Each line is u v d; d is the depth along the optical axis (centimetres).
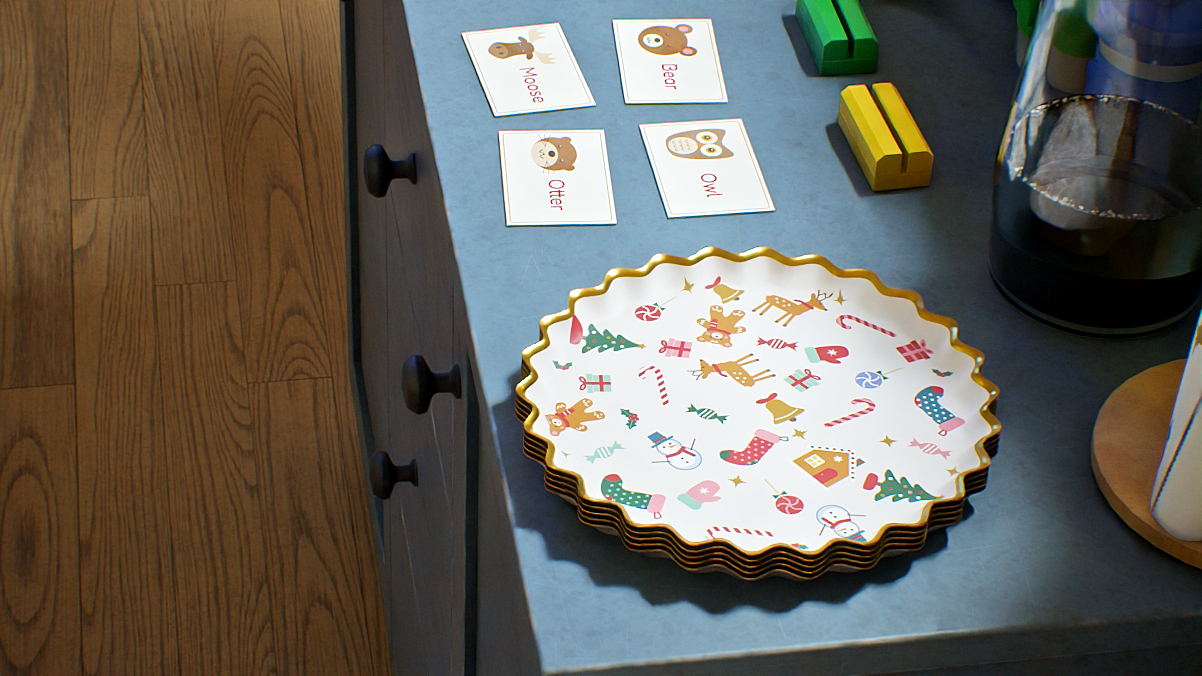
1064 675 124.4
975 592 122.2
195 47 314.8
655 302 135.7
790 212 144.9
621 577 122.1
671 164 147.7
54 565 245.7
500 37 157.2
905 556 123.9
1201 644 124.7
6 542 247.9
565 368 131.3
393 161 172.5
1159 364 135.8
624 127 150.7
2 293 276.9
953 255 142.4
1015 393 133.5
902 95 154.3
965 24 160.6
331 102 306.9
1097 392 133.8
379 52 194.1
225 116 303.8
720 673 119.1
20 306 275.4
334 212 290.2
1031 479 128.5
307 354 271.0
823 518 123.5
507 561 144.7
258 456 258.6
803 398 130.2
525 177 146.2
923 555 124.0
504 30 157.8
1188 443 120.8
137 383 266.5
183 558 247.1
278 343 272.2
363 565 247.3
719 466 126.1
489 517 151.9
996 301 139.4
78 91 306.7
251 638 239.4
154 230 286.4
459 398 154.8
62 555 246.8
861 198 146.1
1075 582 123.0
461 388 154.1
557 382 130.5
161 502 252.9
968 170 148.6
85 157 296.5
